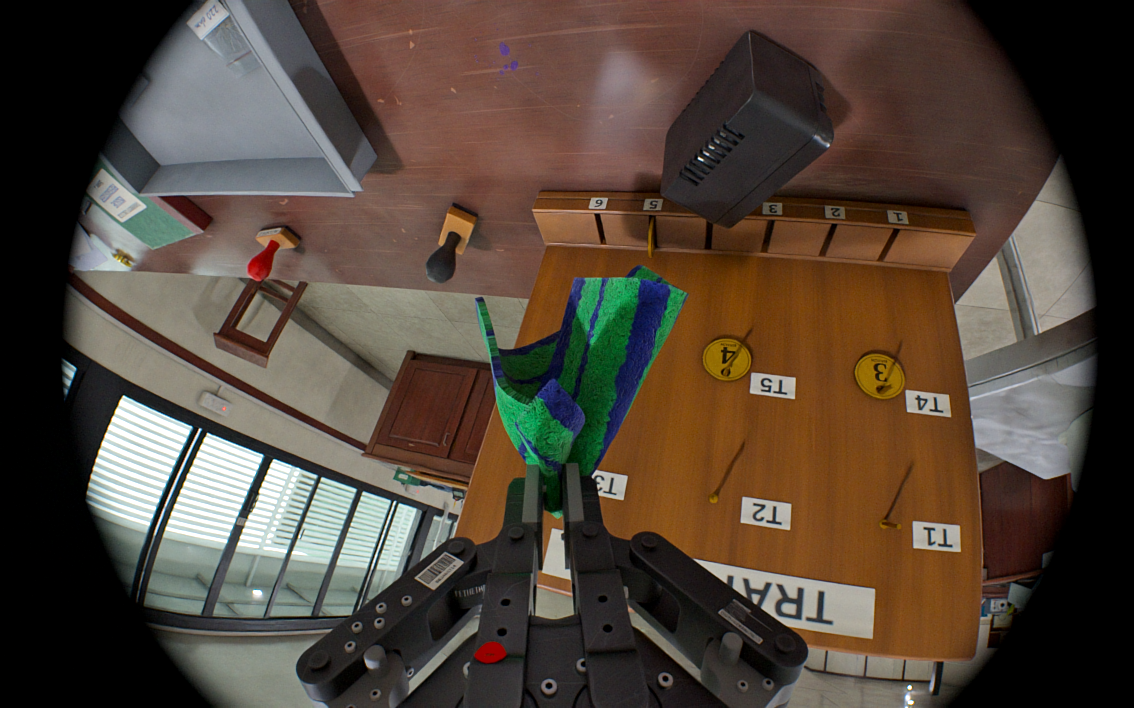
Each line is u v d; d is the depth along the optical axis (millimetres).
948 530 244
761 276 355
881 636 227
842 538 257
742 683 100
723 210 273
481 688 87
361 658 100
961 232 288
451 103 325
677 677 98
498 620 106
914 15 200
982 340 1813
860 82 243
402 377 3431
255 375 3013
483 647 98
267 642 3043
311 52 296
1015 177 259
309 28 284
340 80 322
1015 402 465
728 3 225
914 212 303
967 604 222
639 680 89
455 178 397
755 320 338
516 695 86
